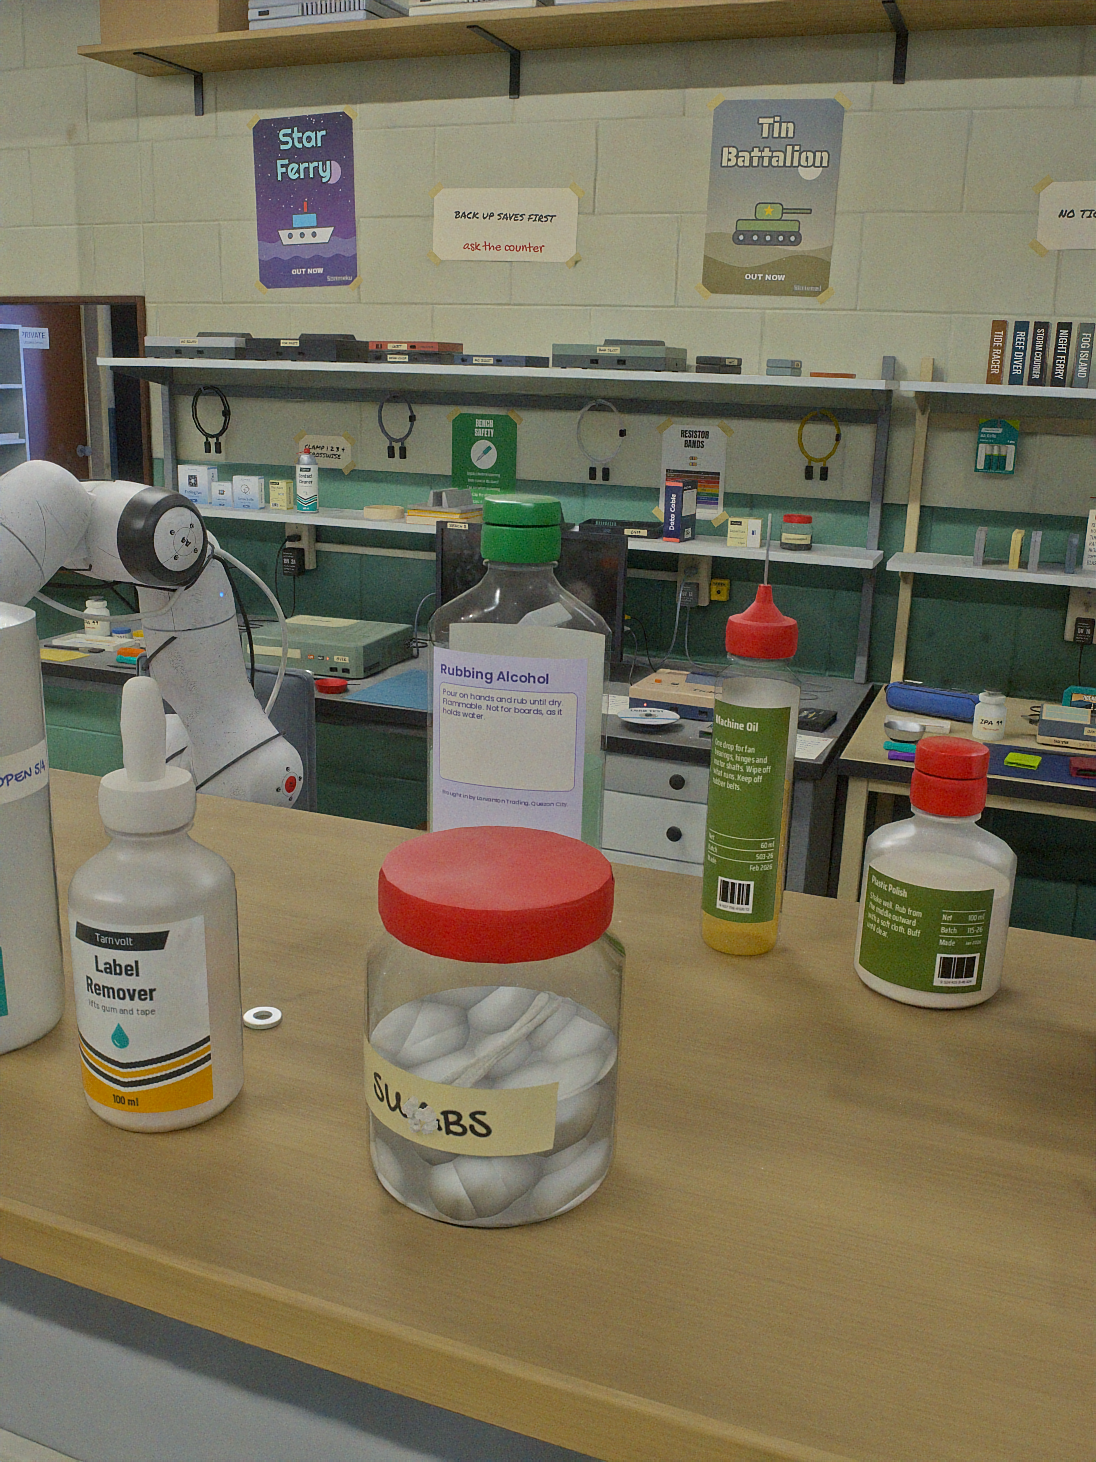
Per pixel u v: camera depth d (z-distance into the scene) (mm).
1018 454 2705
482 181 2975
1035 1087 399
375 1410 471
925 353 2723
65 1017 424
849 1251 321
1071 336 2614
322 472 3305
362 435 3239
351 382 3215
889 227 2688
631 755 2457
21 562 1273
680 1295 304
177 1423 513
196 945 349
